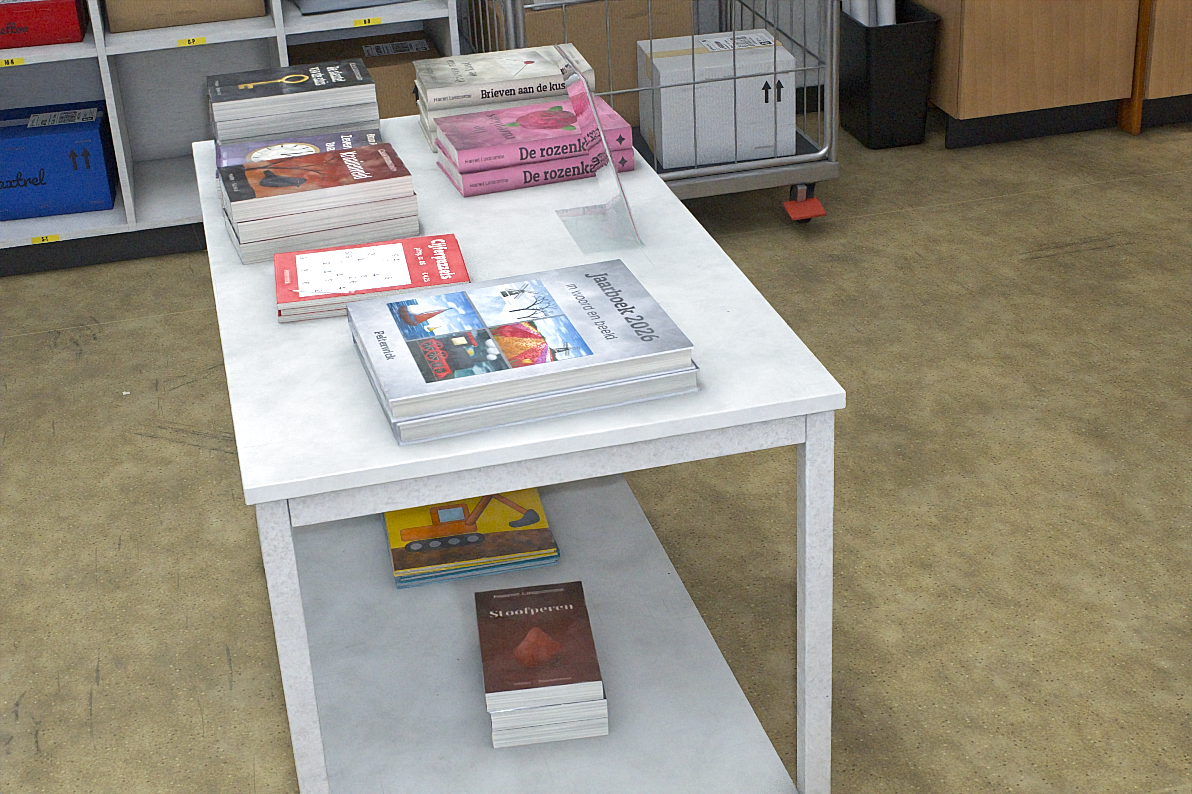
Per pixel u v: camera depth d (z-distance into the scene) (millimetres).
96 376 3510
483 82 2412
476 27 4267
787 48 4677
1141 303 3558
